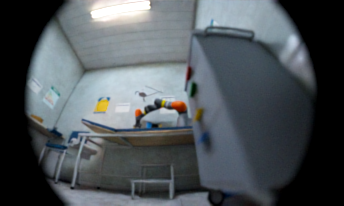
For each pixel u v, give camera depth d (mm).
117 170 1451
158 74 2711
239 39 614
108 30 2183
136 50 2680
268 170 196
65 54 2133
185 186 1331
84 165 1453
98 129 1275
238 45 555
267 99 320
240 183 225
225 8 945
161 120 1959
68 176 1316
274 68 434
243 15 716
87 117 1990
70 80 2364
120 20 2050
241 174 225
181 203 641
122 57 2799
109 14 1911
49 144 1100
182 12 2026
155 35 2411
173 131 1188
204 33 574
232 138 277
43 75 1588
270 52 546
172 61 3011
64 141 1665
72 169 1391
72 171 1372
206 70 463
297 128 250
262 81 374
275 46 500
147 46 2620
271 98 323
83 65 2822
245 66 429
